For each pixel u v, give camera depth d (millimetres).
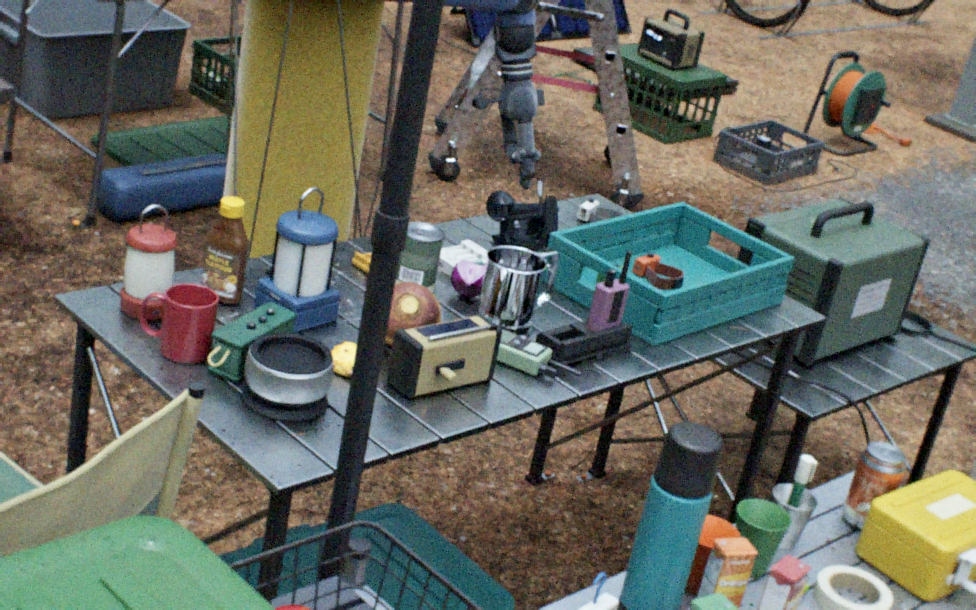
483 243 2962
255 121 3521
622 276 2600
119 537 1253
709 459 1809
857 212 3390
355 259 2761
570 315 2745
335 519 1791
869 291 3346
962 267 5351
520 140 2824
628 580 1909
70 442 2569
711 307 2775
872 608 1997
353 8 3481
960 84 6872
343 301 2626
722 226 3010
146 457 1802
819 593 2023
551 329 2596
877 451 2187
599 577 1827
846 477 2349
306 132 3575
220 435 2172
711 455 1808
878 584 2051
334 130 3605
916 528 2071
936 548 2044
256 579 2653
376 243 1639
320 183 3655
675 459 1815
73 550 1227
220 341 2297
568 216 3169
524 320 2596
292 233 2438
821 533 2188
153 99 5298
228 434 2178
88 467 1693
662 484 1834
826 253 3245
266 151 3336
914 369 3401
